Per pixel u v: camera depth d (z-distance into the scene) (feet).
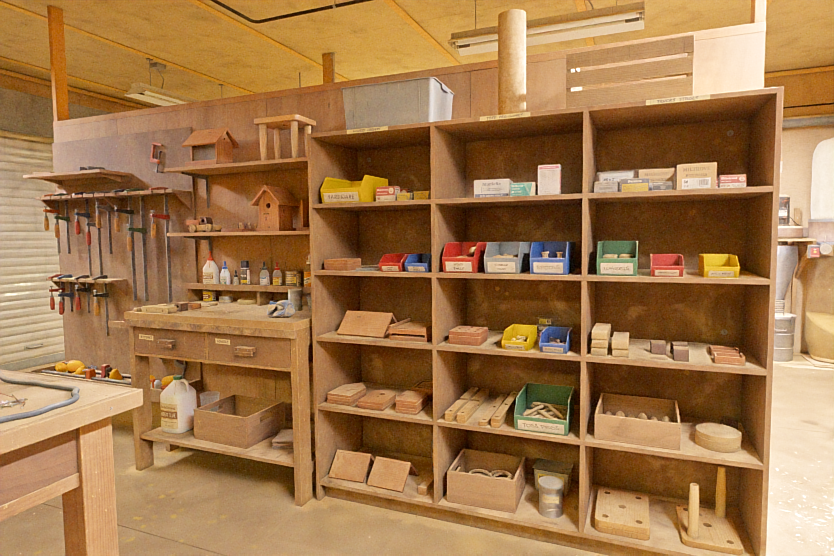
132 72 17.005
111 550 4.685
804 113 17.489
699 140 7.196
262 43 14.584
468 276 7.107
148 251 11.273
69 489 4.367
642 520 6.734
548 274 6.776
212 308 9.529
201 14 12.640
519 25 7.177
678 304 7.438
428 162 8.723
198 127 10.583
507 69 7.232
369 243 9.251
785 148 17.758
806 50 15.663
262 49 15.052
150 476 9.229
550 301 8.119
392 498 7.801
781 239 16.258
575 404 8.084
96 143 11.648
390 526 7.558
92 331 12.132
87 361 12.271
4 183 16.526
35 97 16.779
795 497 8.247
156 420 11.624
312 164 7.961
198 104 10.542
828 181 15.945
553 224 8.020
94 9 12.296
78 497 4.466
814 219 16.334
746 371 5.932
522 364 8.357
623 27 10.958
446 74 8.541
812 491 8.430
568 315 8.030
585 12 10.698
